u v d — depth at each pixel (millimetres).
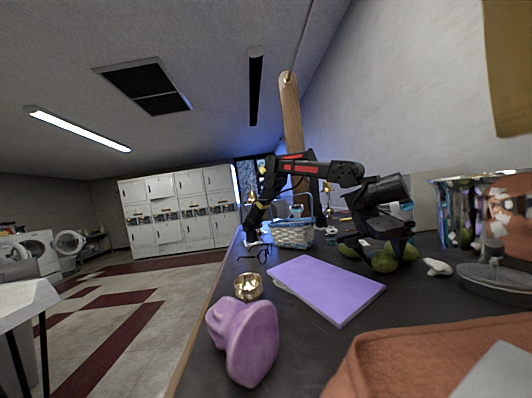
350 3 1015
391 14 776
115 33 994
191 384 199
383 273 369
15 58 1053
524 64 111
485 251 330
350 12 1026
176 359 1086
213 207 3355
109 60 1160
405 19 719
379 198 319
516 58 113
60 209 3801
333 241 619
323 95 1486
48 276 2797
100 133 2138
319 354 212
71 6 840
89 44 1035
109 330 1459
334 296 304
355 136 1145
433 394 156
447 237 389
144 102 1650
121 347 1252
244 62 1348
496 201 310
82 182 4394
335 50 1225
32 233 2668
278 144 3691
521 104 117
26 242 2840
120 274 2806
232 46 1191
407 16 709
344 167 354
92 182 4552
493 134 516
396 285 322
